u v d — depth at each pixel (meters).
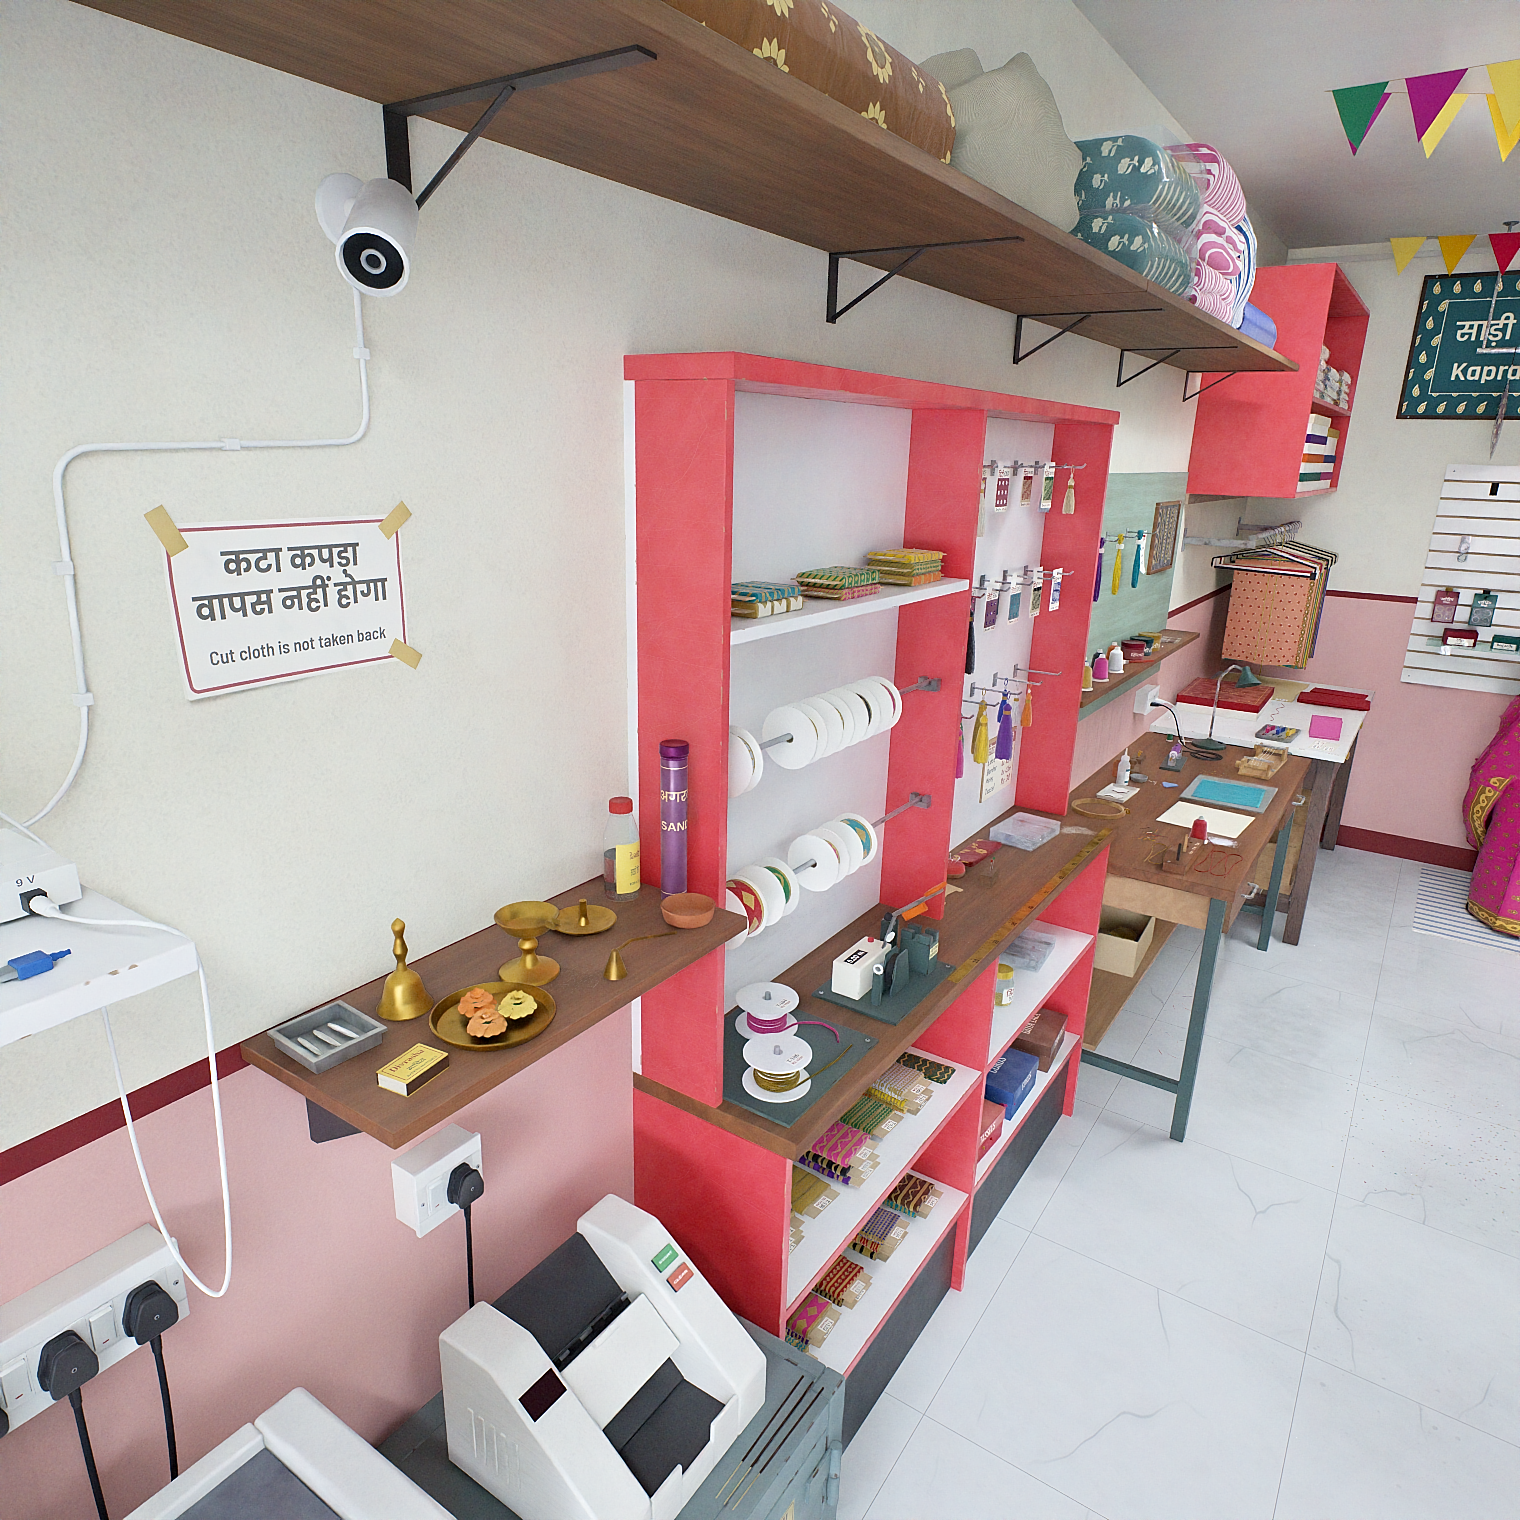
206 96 0.826
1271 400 3.638
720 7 0.922
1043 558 2.623
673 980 1.483
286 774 0.999
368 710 1.063
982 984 2.108
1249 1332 2.246
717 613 1.283
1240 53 2.436
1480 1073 3.231
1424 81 2.441
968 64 1.451
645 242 1.267
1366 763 4.973
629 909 1.323
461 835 1.201
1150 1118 2.965
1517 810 4.117
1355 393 4.647
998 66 1.959
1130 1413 2.048
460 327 1.068
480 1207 1.351
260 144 0.868
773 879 1.575
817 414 1.631
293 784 1.007
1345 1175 2.751
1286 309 3.548
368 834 1.092
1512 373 4.315
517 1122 1.380
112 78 0.771
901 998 1.801
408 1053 0.974
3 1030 0.558
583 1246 1.340
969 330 2.072
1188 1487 1.904
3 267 0.737
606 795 1.406
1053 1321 2.261
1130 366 3.015
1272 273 3.547
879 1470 1.919
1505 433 4.382
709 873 1.394
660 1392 1.271
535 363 1.159
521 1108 1.382
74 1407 0.876
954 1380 2.110
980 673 2.433
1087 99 2.356
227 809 0.956
